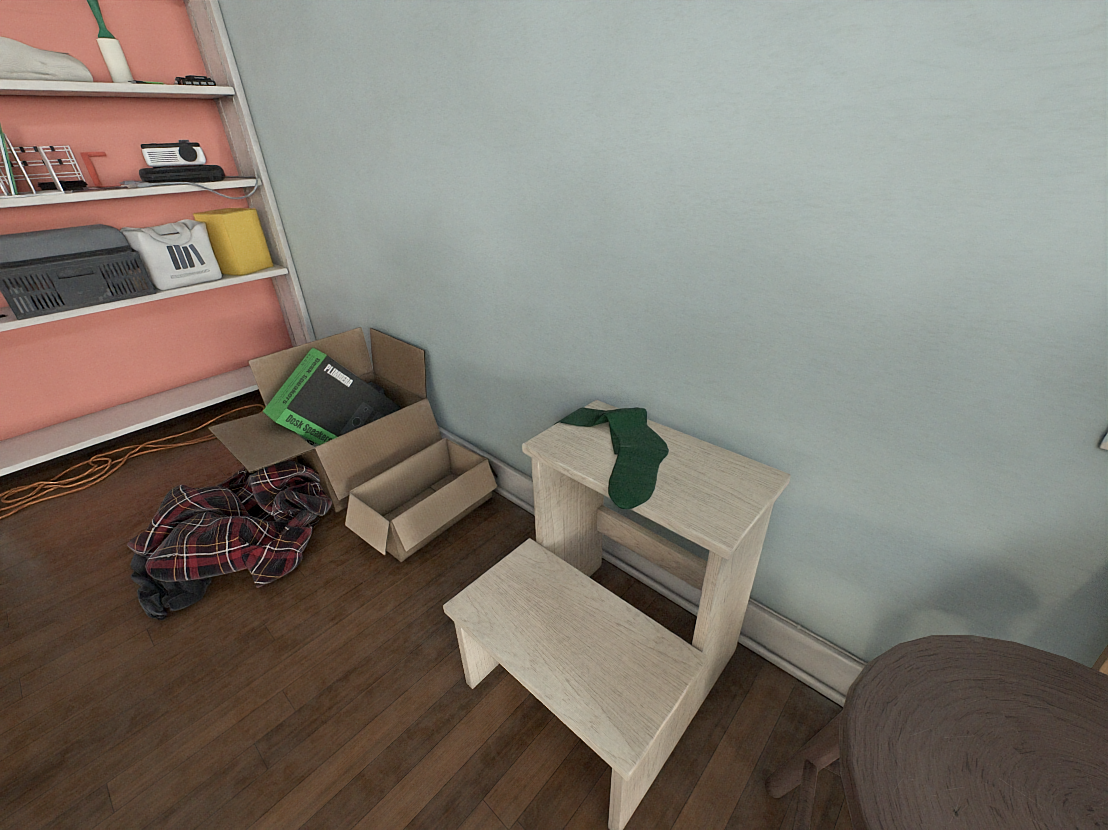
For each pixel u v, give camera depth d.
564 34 0.726
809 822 0.561
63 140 1.390
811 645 0.837
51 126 1.365
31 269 1.283
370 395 1.400
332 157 1.297
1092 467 0.517
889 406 0.625
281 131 1.430
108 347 1.607
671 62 0.641
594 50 0.704
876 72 0.510
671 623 0.979
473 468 1.234
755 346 0.714
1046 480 0.547
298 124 1.349
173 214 1.621
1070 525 0.548
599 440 0.800
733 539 0.601
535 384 1.092
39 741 0.816
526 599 0.785
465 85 0.892
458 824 0.703
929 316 0.561
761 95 0.588
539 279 0.957
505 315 1.069
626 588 1.056
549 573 0.830
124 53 1.423
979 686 0.408
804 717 0.817
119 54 1.314
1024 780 0.350
